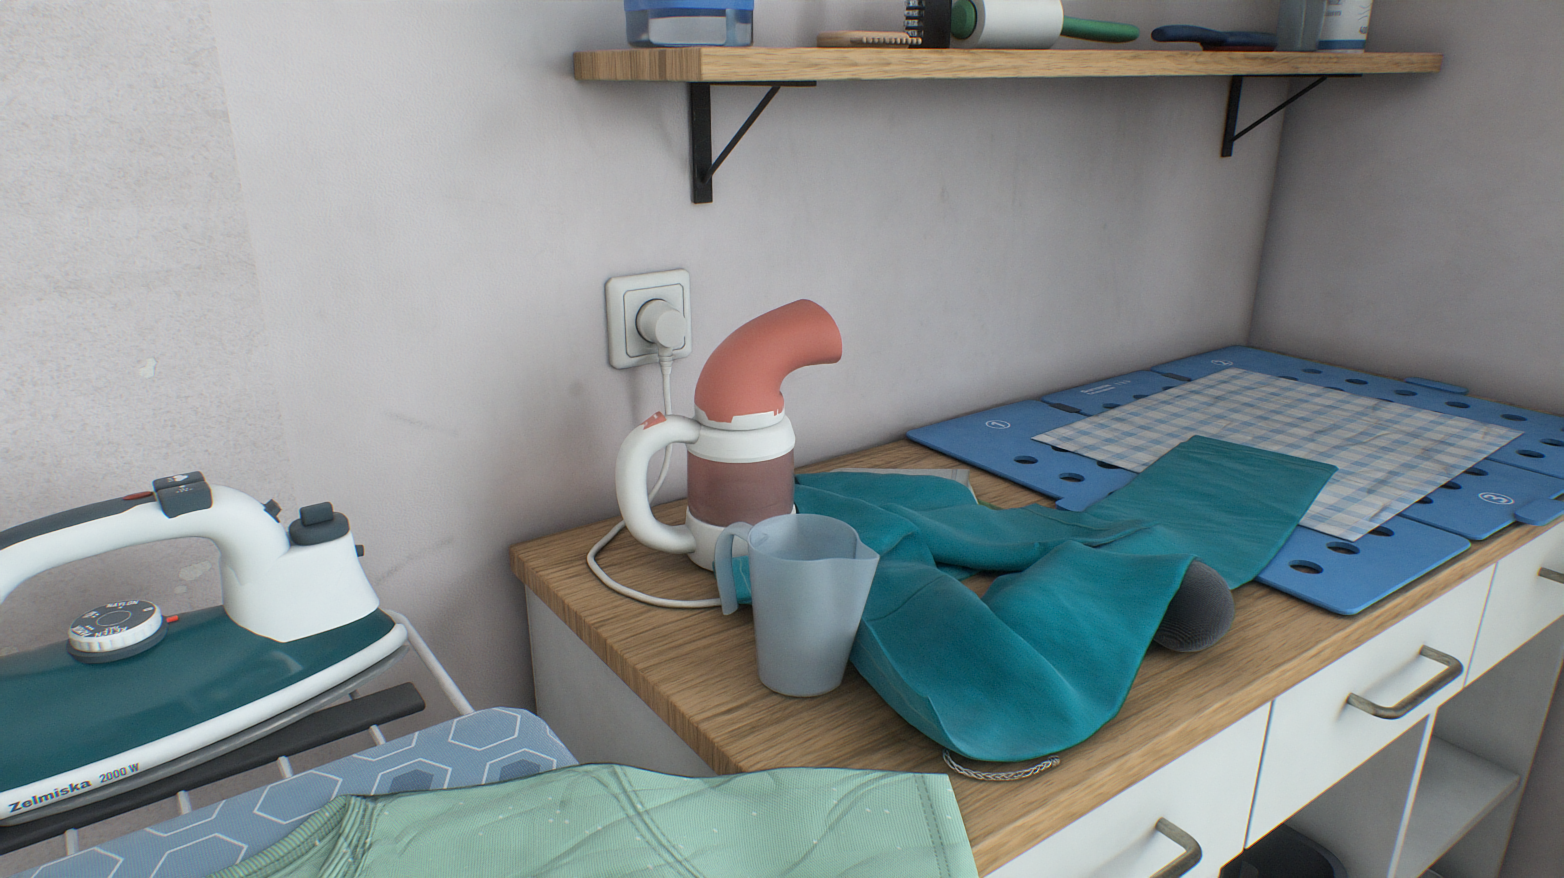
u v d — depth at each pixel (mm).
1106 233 1289
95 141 664
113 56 657
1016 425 1174
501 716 651
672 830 551
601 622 776
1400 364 1383
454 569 897
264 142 720
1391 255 1365
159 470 740
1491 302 1281
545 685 932
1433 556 857
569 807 562
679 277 935
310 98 730
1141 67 936
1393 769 1077
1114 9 1184
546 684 929
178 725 604
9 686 571
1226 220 1435
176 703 604
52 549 570
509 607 940
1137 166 1288
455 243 818
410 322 815
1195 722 659
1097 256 1292
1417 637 895
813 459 1107
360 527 838
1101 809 649
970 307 1183
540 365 890
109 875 523
